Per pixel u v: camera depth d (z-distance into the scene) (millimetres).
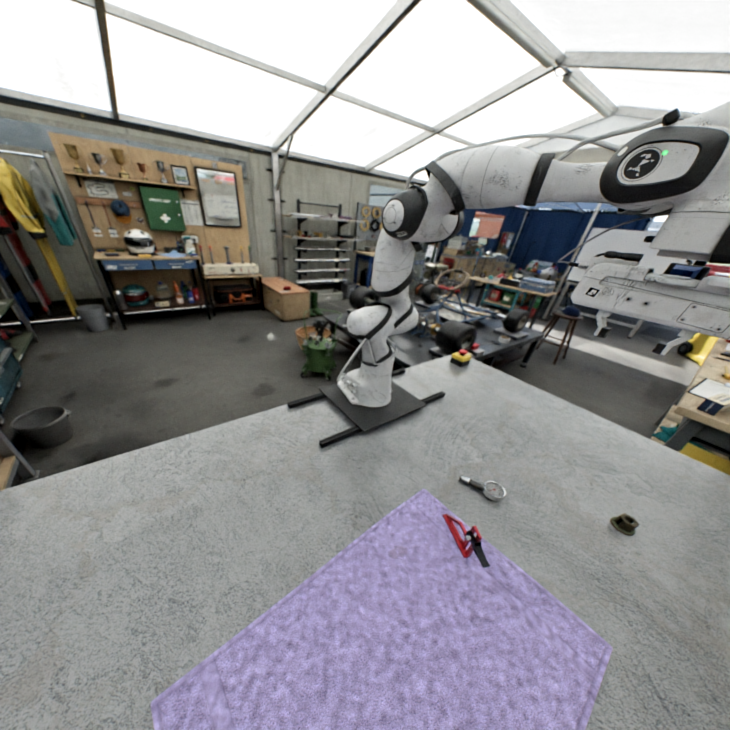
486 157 487
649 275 385
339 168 4322
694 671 460
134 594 489
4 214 2532
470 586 539
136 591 493
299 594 506
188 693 393
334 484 723
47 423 1736
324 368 2543
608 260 427
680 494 788
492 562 582
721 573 604
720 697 436
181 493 666
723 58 1828
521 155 474
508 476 795
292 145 3745
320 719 383
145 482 684
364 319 791
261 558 556
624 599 545
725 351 1761
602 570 589
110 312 3270
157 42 2067
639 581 576
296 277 4802
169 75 2386
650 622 515
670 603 545
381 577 541
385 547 591
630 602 541
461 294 6432
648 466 877
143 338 3067
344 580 531
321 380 2595
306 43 2145
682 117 338
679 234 343
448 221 651
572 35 2131
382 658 441
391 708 396
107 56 2077
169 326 3418
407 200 585
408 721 387
